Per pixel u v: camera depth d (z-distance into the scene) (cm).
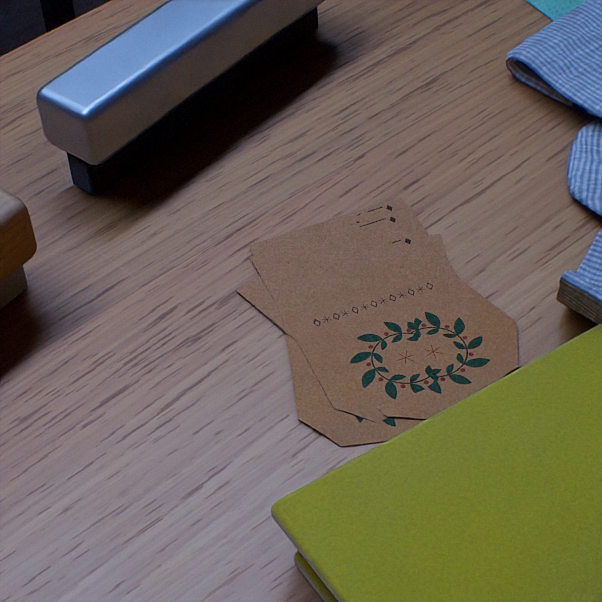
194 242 42.5
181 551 35.0
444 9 49.8
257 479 36.3
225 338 39.7
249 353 39.2
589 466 32.8
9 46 202.5
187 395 38.4
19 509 36.3
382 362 38.3
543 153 43.9
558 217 41.8
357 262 41.1
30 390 39.1
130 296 41.2
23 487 36.8
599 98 43.8
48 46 50.4
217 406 38.1
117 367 39.3
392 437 36.7
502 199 42.6
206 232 42.7
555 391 34.4
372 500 32.7
